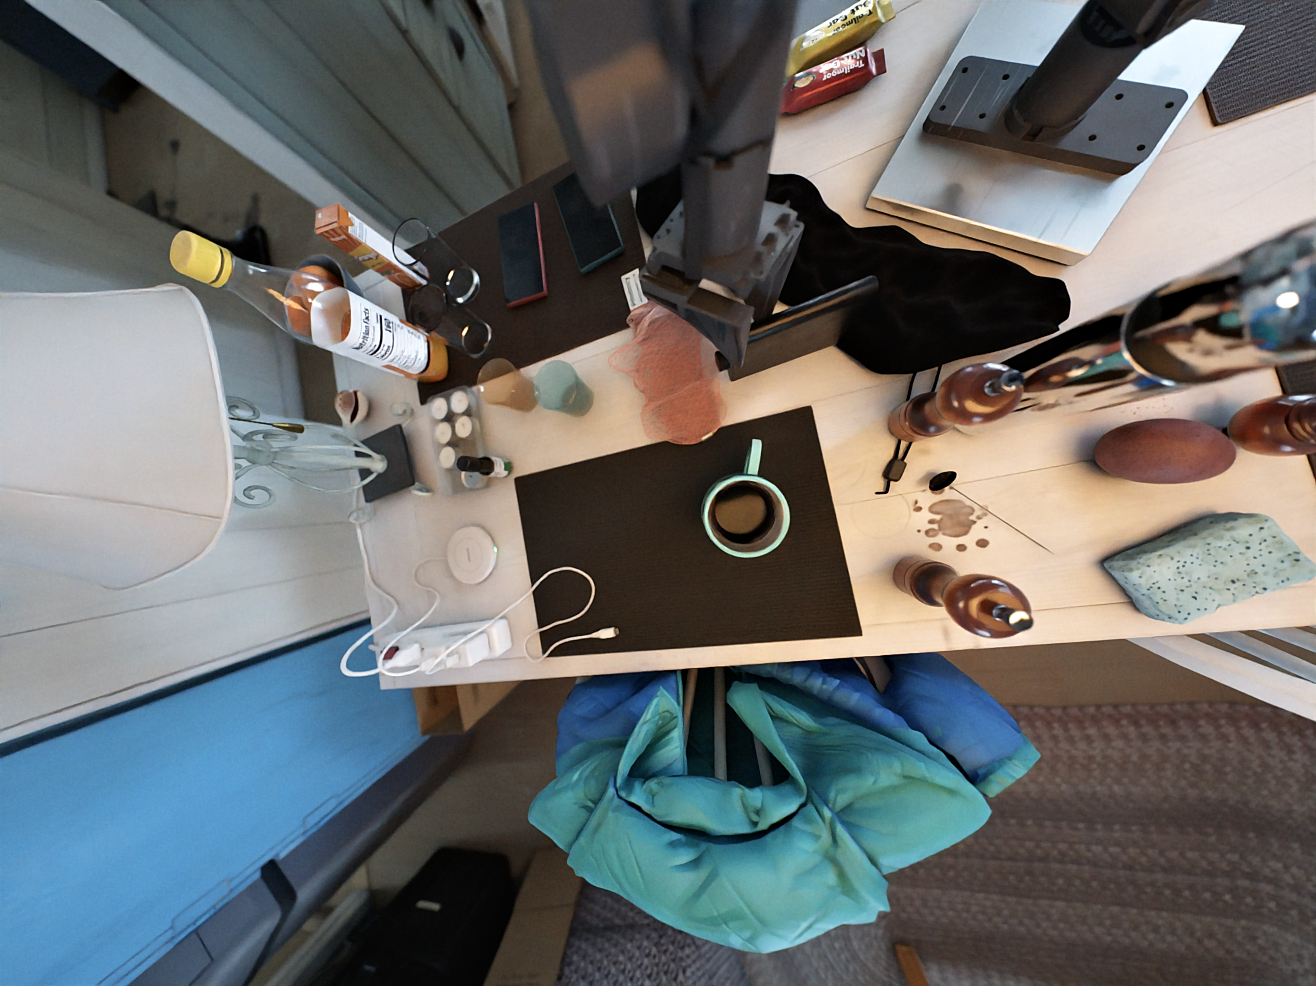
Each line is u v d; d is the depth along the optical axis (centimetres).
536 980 93.2
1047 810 86.7
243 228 183.9
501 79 124.5
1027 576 30.4
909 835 23.7
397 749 87.1
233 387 145.8
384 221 117.6
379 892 151.7
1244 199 26.8
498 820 134.4
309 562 77.4
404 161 101.1
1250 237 26.7
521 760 131.7
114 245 122.9
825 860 23.7
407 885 127.2
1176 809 80.1
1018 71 28.6
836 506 34.7
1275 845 75.8
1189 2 19.5
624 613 40.9
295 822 66.6
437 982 97.3
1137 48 22.6
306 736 70.9
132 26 68.1
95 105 226.9
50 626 47.4
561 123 14.4
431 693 96.4
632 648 40.6
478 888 121.3
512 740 132.9
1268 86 26.4
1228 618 26.8
